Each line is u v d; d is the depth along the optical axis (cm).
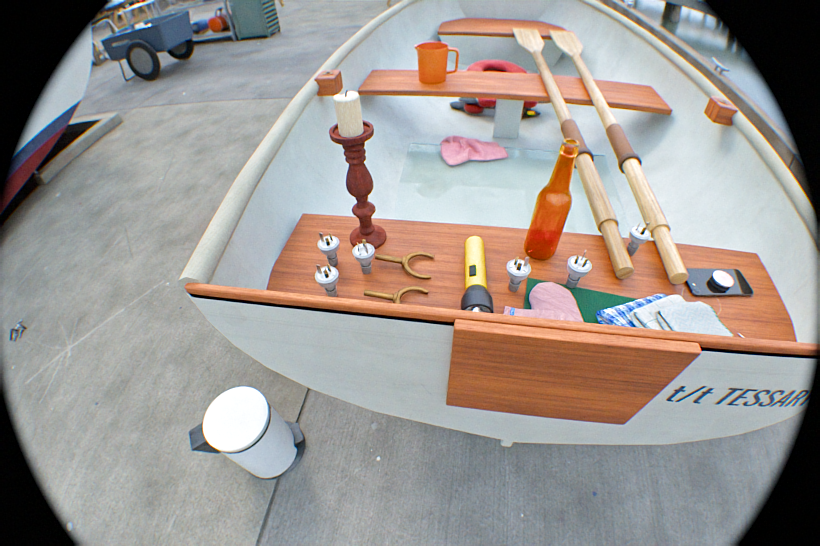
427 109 161.3
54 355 132.7
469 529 92.1
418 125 149.6
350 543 90.9
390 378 56.1
